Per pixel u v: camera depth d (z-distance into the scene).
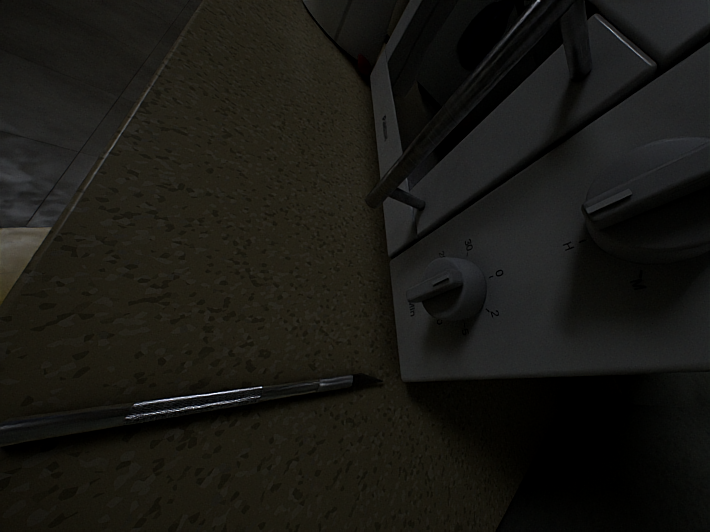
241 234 0.134
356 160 0.245
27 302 0.077
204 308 0.109
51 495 0.068
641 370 0.071
